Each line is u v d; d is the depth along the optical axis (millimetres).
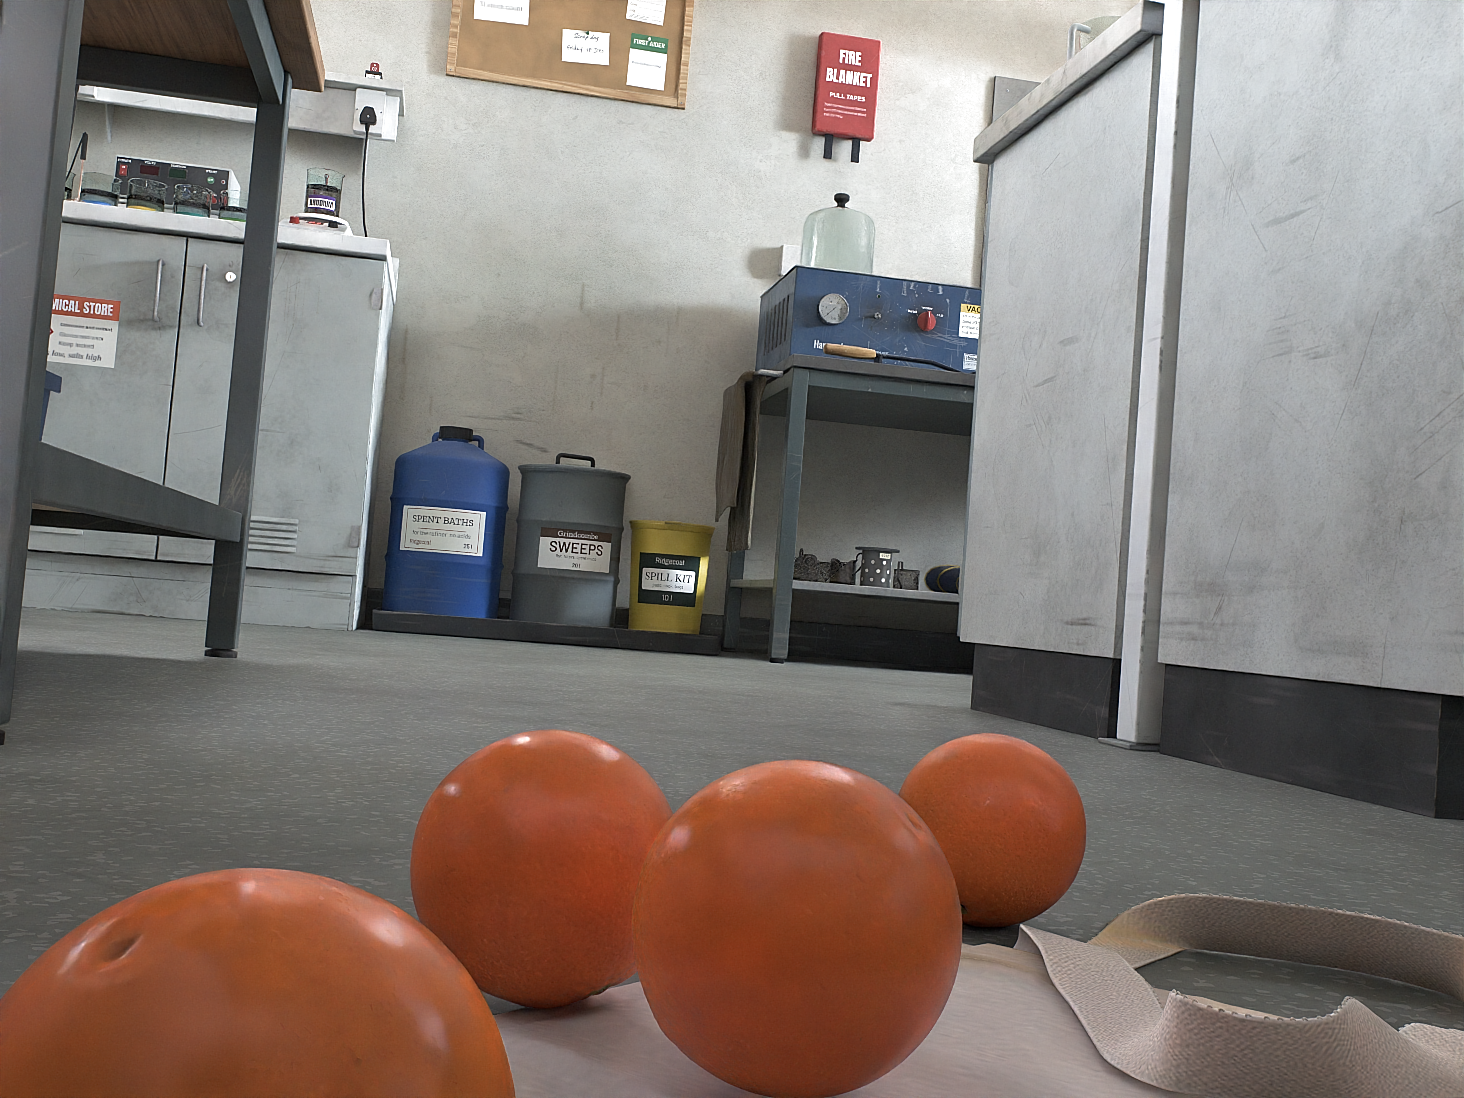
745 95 4193
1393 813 1199
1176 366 1700
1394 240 1295
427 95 4018
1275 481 1447
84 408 3263
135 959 196
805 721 1699
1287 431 1434
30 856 605
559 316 4068
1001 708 2094
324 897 213
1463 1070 409
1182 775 1391
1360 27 1374
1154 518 1688
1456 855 967
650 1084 359
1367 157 1345
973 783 591
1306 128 1448
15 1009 199
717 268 4160
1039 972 501
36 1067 187
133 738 1032
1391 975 573
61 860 602
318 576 3368
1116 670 1769
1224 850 903
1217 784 1329
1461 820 1187
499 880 401
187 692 1434
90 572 3273
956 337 3785
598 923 405
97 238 3280
